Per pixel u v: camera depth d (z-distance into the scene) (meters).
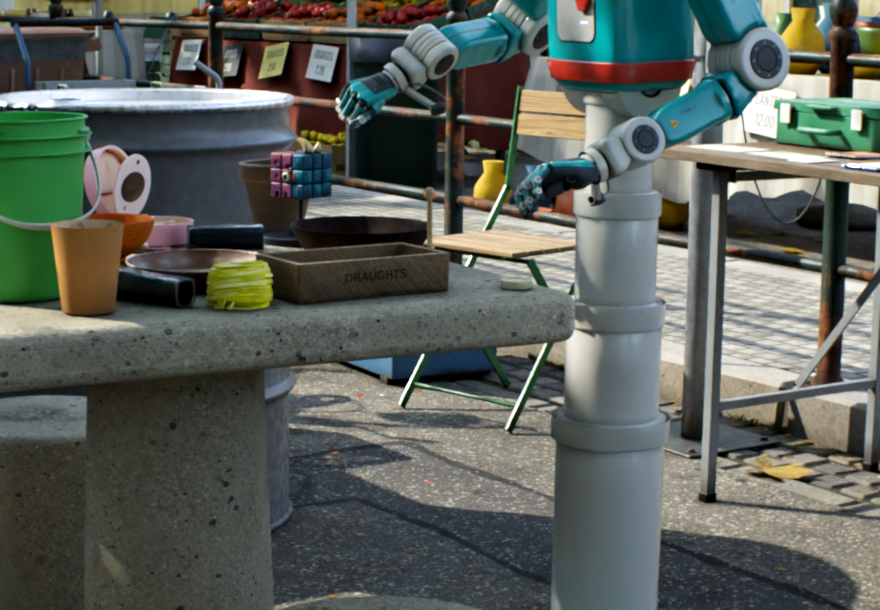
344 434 4.650
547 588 3.463
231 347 1.971
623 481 2.499
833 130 3.988
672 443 4.571
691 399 4.602
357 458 4.413
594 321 2.475
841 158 3.833
